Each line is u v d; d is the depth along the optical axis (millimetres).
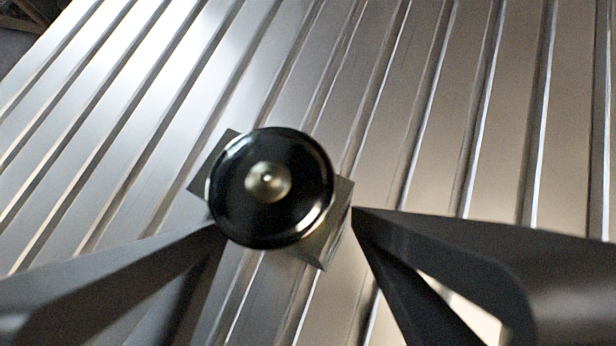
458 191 180
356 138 202
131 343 71
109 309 50
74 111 224
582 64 192
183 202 184
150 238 78
